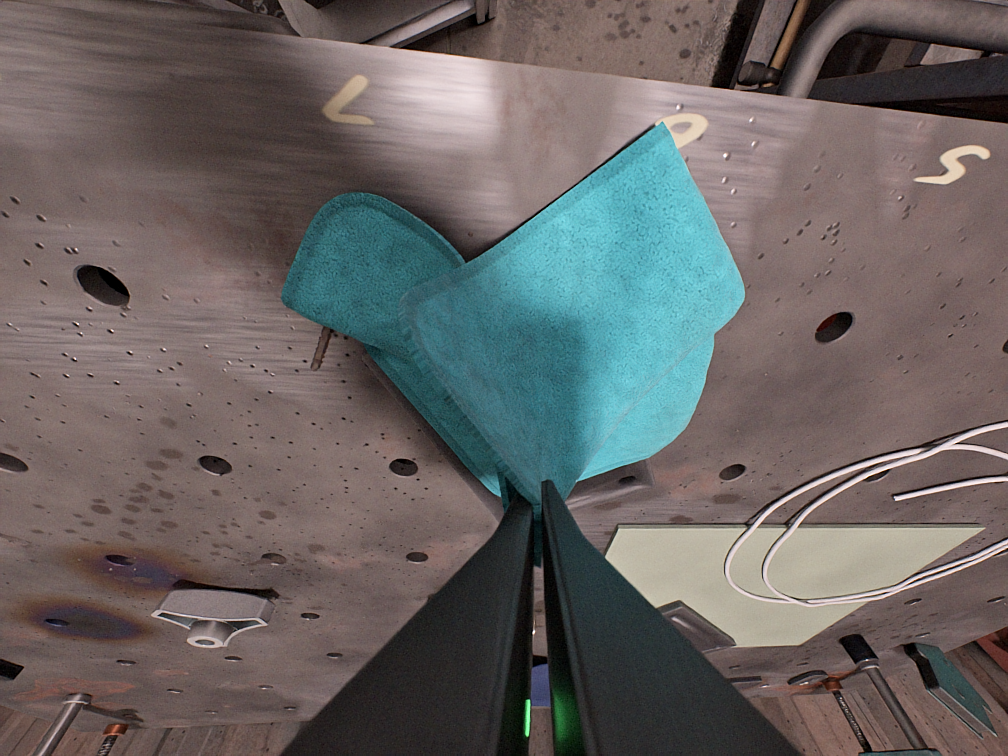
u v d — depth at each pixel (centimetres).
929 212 13.2
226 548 24.1
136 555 24.1
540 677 44.1
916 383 18.4
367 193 11.6
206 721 50.4
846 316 16.2
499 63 10.1
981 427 20.5
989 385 18.7
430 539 24.8
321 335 14.7
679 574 29.3
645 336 12.9
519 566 5.8
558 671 5.4
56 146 10.6
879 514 26.0
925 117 11.4
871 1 12.1
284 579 27.1
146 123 10.4
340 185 11.6
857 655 41.1
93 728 49.4
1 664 33.2
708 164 11.8
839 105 11.1
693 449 20.6
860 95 46.3
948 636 44.9
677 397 15.6
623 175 11.1
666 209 11.4
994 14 12.5
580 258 12.2
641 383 13.1
